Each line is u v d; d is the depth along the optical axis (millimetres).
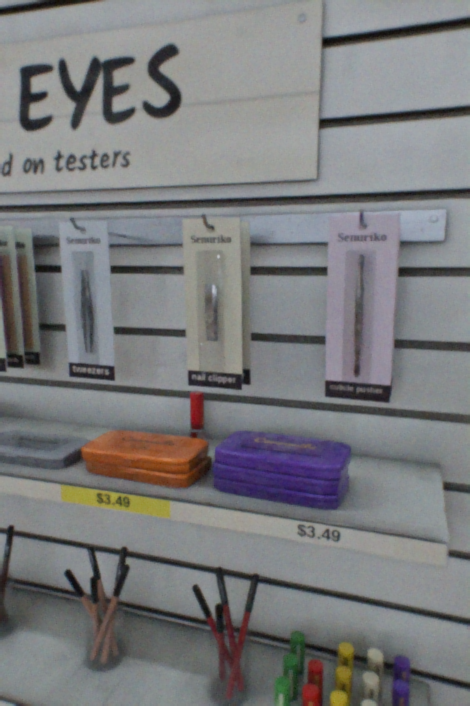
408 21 535
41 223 694
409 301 574
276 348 629
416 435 594
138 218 650
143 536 730
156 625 727
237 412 658
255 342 636
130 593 752
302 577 665
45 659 669
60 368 730
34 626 727
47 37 659
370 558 633
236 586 697
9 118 686
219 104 599
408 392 590
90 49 637
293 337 634
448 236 553
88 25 640
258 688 623
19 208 725
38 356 698
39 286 720
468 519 591
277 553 671
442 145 542
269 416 645
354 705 601
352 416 613
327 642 668
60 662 664
